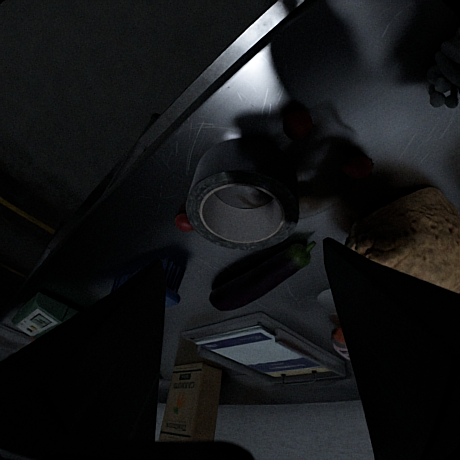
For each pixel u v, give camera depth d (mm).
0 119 1285
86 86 1122
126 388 74
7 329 936
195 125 248
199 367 858
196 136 256
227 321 576
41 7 874
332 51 186
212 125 245
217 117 239
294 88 211
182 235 374
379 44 177
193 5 859
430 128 217
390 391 62
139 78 1078
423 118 212
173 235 377
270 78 208
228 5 848
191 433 731
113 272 481
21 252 2332
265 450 765
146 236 387
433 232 213
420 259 210
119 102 1168
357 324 80
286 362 682
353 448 612
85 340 62
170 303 406
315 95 213
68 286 557
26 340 969
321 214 312
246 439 828
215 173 224
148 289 97
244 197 307
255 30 709
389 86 198
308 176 274
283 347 598
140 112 1196
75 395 55
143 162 288
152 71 1051
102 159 1424
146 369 88
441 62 158
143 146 1042
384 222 239
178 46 969
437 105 170
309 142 245
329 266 101
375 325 68
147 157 283
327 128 233
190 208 258
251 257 393
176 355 846
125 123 1246
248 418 869
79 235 407
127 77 1079
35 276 547
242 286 389
